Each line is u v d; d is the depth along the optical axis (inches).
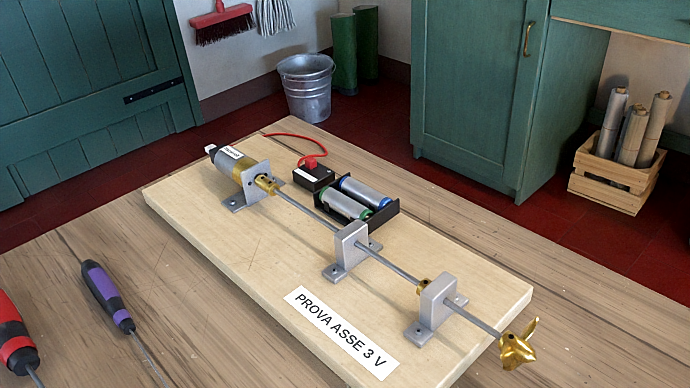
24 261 16.21
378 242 14.96
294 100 84.53
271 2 84.91
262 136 20.39
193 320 13.83
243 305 14.14
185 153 81.95
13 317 13.15
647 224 61.44
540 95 57.04
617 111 61.86
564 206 65.18
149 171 78.38
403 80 96.65
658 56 62.54
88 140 77.44
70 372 12.73
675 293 52.77
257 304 14.14
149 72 79.41
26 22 65.66
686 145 62.63
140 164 80.19
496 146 63.31
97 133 77.98
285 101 94.47
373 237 15.15
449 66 62.96
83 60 72.39
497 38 56.28
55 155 74.89
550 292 13.78
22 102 69.06
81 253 16.34
